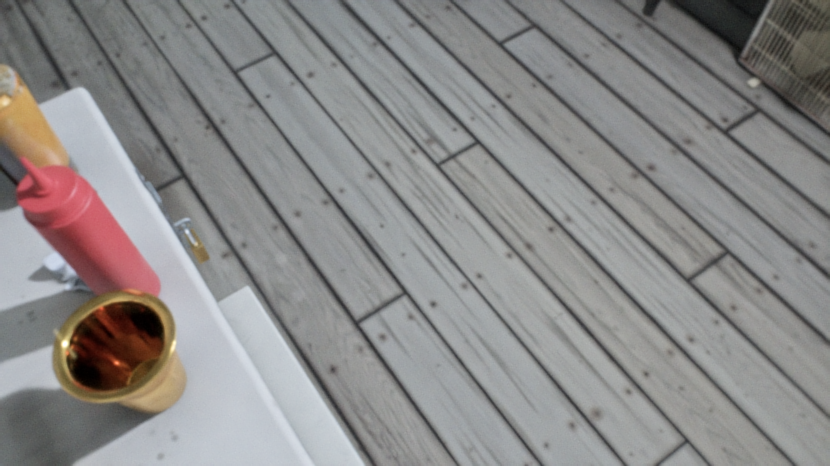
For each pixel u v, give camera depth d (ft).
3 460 1.876
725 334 5.027
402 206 5.664
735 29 6.709
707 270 5.309
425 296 5.229
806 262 5.332
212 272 5.369
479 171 5.847
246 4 7.016
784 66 6.302
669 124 6.087
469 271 5.337
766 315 5.101
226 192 5.773
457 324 5.103
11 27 6.890
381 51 6.627
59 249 1.751
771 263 5.332
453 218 5.599
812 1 5.553
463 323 5.106
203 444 1.890
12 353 2.041
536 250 5.427
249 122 6.178
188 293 2.137
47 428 1.920
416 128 6.110
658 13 6.847
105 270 1.867
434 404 4.786
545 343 5.012
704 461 4.553
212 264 5.407
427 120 6.151
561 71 6.449
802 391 4.793
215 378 1.990
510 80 6.399
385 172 5.857
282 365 2.049
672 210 5.606
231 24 6.862
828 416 4.698
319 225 5.584
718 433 4.649
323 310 5.181
